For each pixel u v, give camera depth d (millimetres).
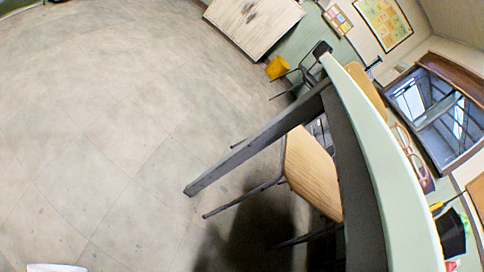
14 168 237
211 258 642
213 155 958
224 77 1458
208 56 1467
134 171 621
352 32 1815
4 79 228
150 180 652
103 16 815
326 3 1692
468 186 496
